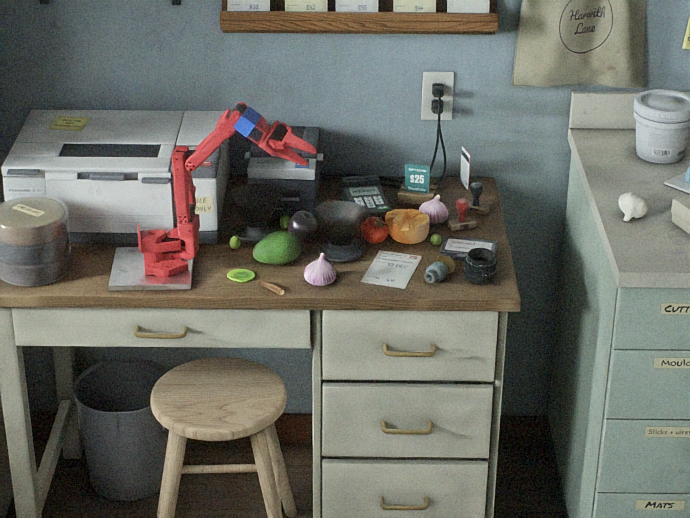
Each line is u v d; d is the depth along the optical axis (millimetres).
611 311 2750
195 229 2821
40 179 2917
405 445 2968
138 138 3039
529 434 3639
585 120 3226
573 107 3212
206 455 3623
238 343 2857
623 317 2712
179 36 3166
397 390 2905
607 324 2791
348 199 3096
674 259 2682
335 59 3186
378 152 3291
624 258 2685
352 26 3065
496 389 2922
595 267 2930
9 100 3243
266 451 3020
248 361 3171
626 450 2856
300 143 2688
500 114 3243
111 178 2890
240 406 3018
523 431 3635
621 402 2803
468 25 3060
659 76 3196
